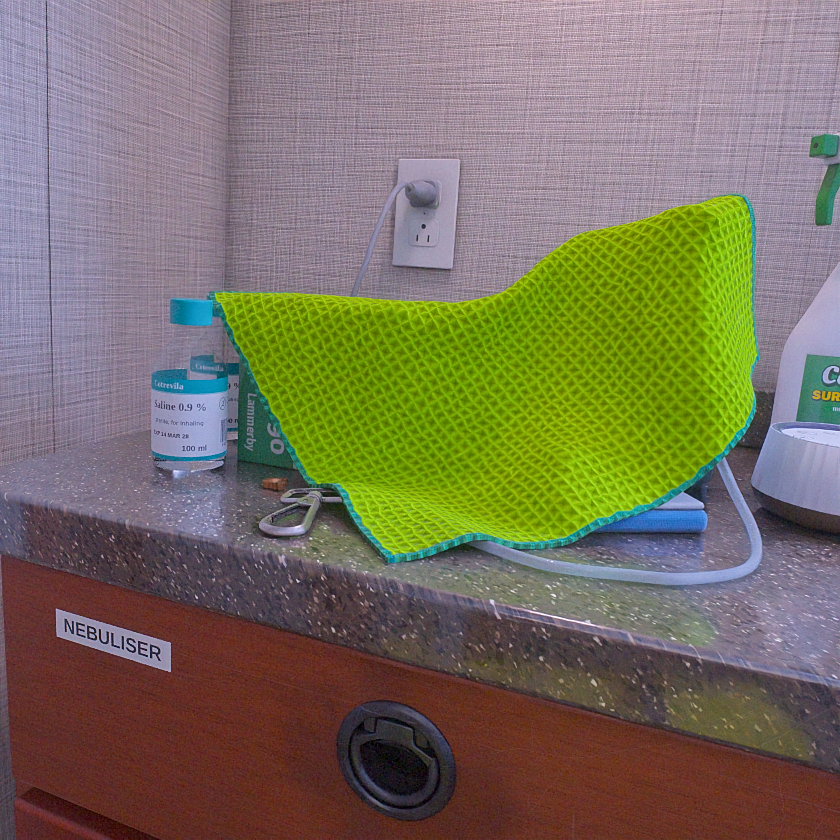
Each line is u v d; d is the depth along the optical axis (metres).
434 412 0.474
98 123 0.683
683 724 0.296
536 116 0.735
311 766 0.384
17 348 0.633
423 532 0.385
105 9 0.672
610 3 0.695
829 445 0.436
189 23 0.779
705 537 0.427
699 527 0.429
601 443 0.441
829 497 0.434
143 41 0.721
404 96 0.781
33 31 0.605
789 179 0.664
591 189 0.727
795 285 0.675
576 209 0.735
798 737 0.280
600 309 0.470
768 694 0.282
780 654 0.290
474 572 0.353
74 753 0.449
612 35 0.699
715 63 0.671
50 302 0.659
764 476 0.473
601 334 0.467
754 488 0.483
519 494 0.430
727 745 0.291
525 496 0.426
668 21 0.679
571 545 0.399
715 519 0.462
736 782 0.305
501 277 0.773
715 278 0.442
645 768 0.318
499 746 0.342
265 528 0.382
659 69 0.688
